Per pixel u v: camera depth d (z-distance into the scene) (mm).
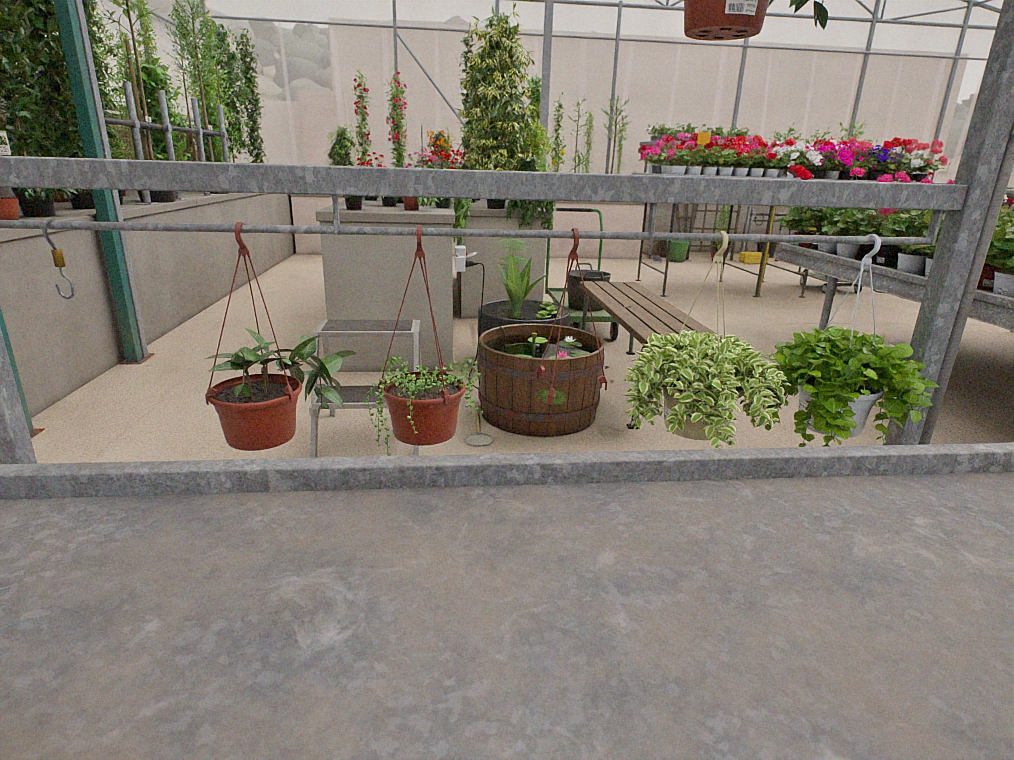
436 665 501
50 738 428
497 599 578
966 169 956
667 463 797
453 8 7222
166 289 3881
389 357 3287
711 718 460
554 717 457
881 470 837
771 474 820
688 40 7614
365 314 3191
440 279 3168
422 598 577
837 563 647
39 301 2663
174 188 833
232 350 3589
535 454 797
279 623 540
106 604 556
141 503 717
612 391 3128
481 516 713
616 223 7442
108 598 564
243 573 603
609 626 549
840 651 529
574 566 629
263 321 4235
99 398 2837
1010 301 2435
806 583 614
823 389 974
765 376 989
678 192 907
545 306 3489
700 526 707
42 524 671
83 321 2987
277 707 458
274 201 6372
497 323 3234
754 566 638
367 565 621
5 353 913
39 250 2666
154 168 821
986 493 801
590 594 589
